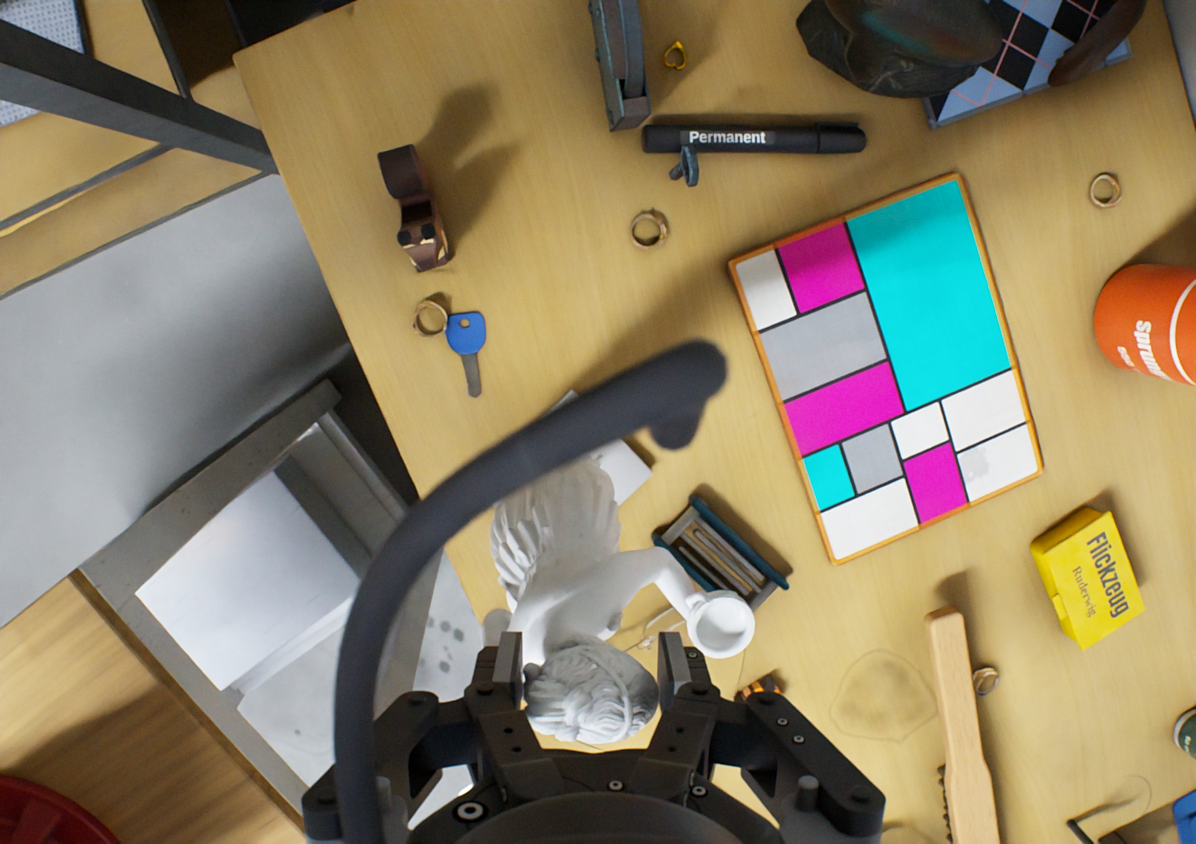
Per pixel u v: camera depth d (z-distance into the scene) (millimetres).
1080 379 584
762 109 531
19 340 1346
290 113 506
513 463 86
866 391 567
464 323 540
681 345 76
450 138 518
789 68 527
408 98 511
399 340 538
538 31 510
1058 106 546
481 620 577
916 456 579
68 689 558
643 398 76
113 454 1396
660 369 76
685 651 283
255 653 1223
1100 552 582
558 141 524
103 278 1342
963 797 598
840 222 545
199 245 1347
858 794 197
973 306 563
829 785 203
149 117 715
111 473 1402
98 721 564
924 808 640
